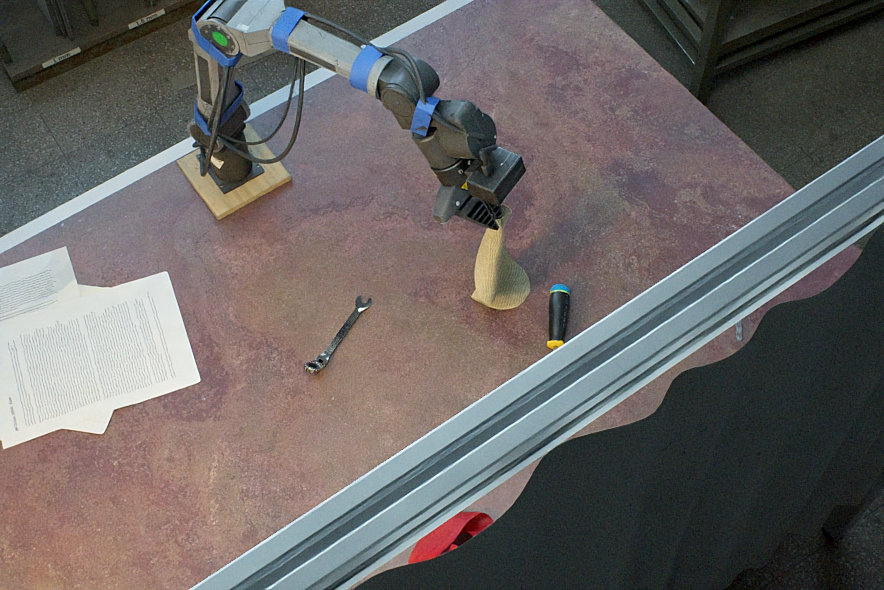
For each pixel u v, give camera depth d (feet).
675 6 9.256
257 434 5.617
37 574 5.285
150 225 6.260
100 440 5.619
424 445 2.310
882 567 7.577
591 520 2.784
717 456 3.180
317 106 6.658
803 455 3.919
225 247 6.176
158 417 5.675
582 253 6.107
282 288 6.037
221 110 5.380
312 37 4.993
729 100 9.608
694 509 3.530
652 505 3.084
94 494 5.478
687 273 2.502
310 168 6.432
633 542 3.289
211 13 5.441
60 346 5.872
